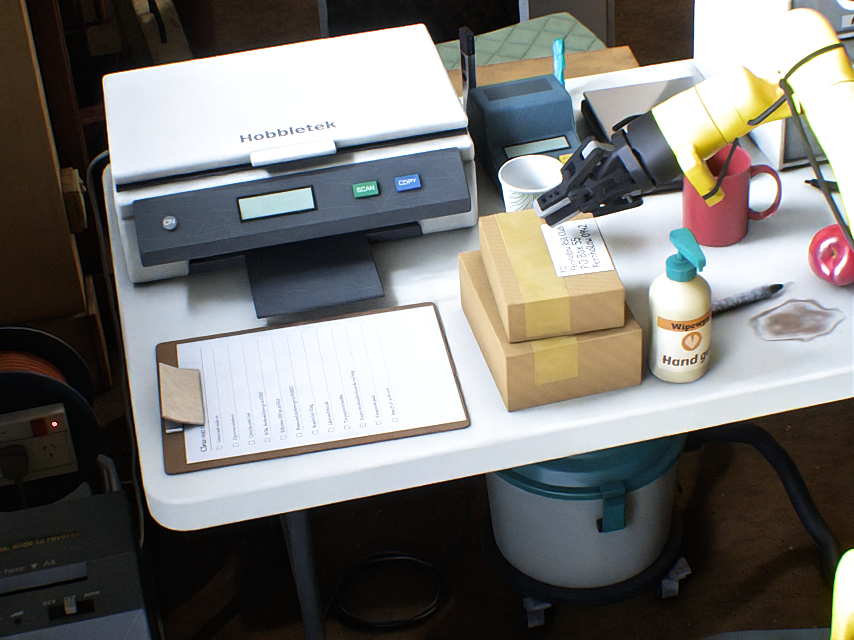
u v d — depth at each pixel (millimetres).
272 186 2024
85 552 2013
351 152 2062
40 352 2473
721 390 1858
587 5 3640
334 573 2725
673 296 1812
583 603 2535
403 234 2120
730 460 2872
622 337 1830
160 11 3609
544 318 1813
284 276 2049
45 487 2477
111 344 3240
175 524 1796
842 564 1782
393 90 2124
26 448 2400
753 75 1788
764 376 1871
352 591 2691
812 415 2948
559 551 2502
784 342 1917
